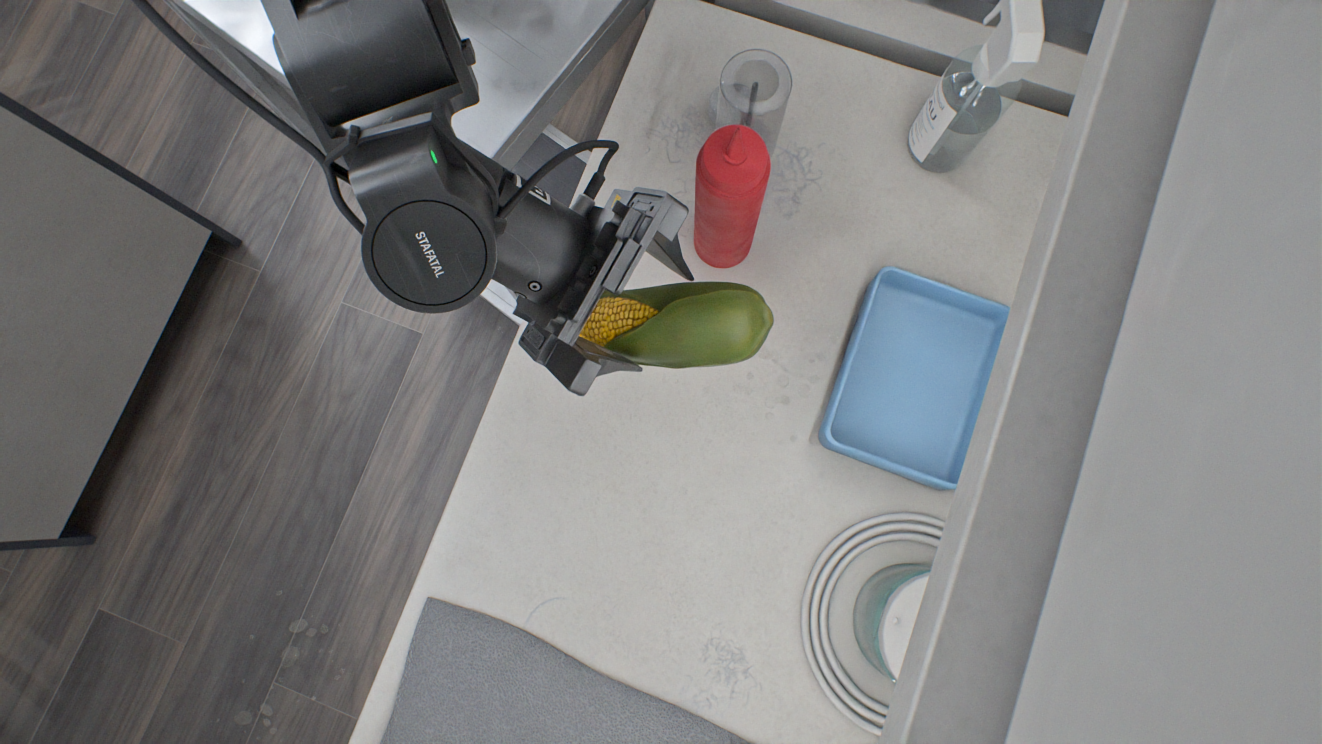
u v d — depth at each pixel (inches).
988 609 9.52
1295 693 4.10
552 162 15.21
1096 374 10.01
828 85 27.98
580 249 16.30
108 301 54.17
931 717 9.31
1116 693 5.48
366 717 24.45
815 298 26.52
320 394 62.83
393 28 13.19
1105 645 5.80
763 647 24.45
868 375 25.80
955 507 10.32
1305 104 5.85
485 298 58.19
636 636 24.65
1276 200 5.74
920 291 25.82
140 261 55.66
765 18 29.83
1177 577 5.29
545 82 27.49
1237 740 4.35
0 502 51.61
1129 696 5.33
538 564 25.17
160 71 68.83
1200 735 4.61
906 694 9.64
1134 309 7.20
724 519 25.24
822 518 25.14
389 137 13.24
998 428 9.94
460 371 62.80
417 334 63.50
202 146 67.34
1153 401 6.34
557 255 16.06
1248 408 5.20
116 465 62.30
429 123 12.46
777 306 26.51
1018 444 9.88
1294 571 4.37
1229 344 5.65
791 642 24.45
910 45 28.26
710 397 26.00
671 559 25.06
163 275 58.25
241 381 63.26
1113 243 10.33
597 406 26.07
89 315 53.04
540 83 27.49
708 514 25.29
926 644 9.59
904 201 27.06
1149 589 5.53
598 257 15.89
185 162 67.10
